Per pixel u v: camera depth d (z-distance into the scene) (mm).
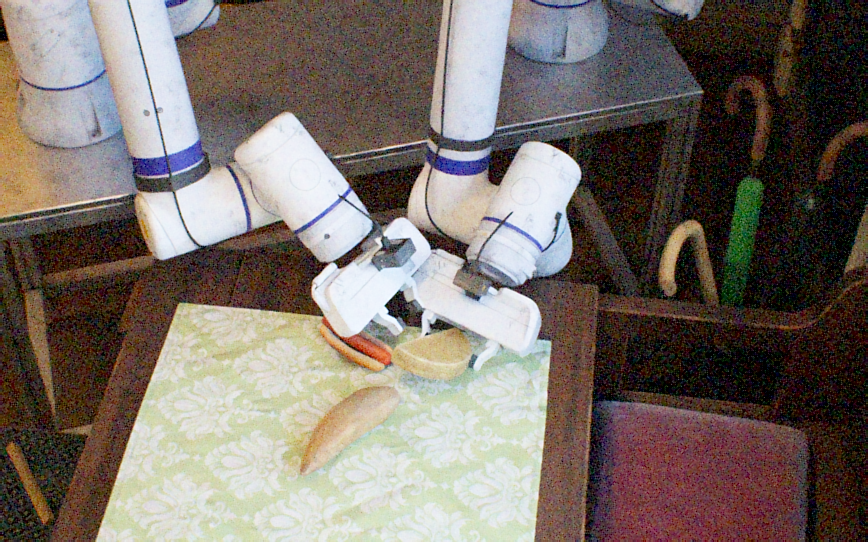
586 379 1983
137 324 2054
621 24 2578
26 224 2238
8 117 2383
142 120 1822
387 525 1809
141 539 1792
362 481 1857
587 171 3143
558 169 1954
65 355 2990
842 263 2710
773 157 3450
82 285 2971
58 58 2217
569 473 1869
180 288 2105
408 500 1836
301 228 1842
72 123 2300
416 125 2373
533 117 2389
